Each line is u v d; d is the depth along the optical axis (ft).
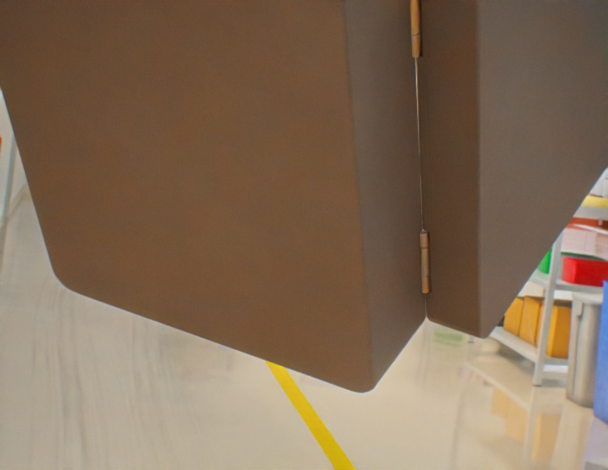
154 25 1.313
